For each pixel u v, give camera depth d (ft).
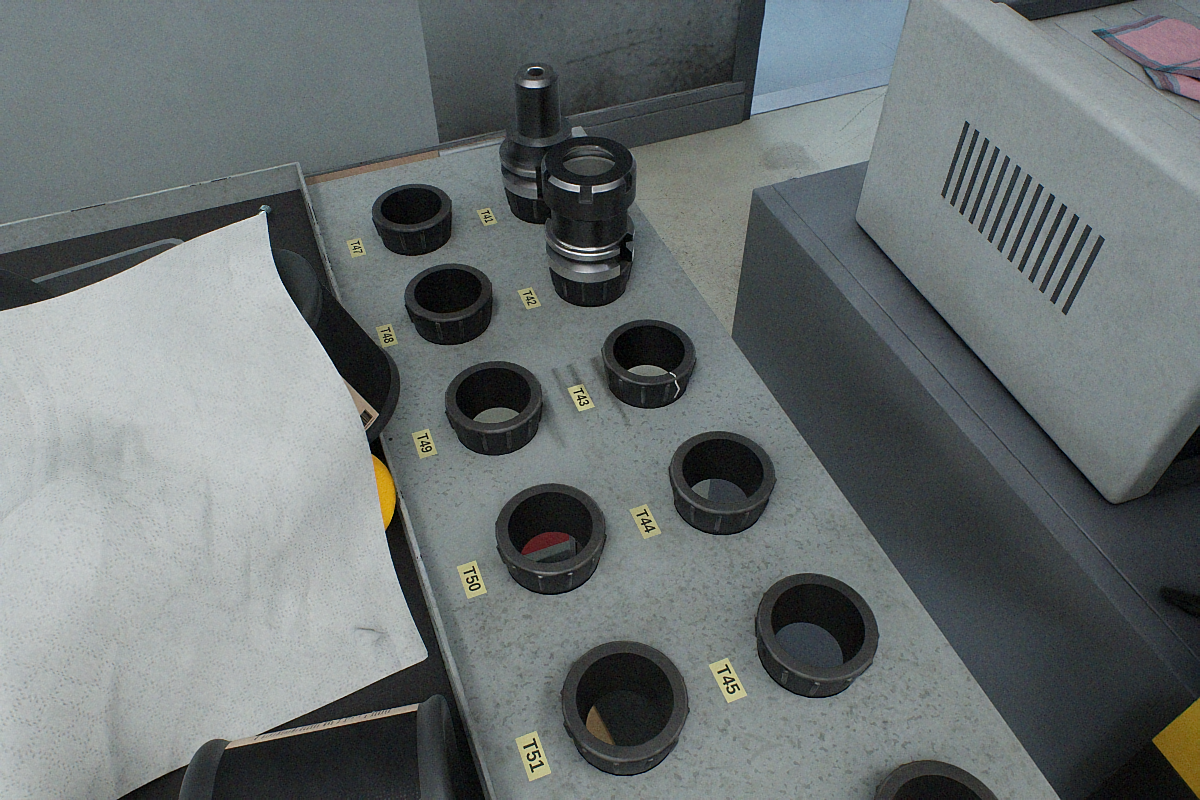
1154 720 2.080
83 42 5.532
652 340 2.009
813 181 3.218
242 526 1.469
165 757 1.410
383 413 1.787
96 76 5.691
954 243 2.554
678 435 1.888
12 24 5.328
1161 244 1.911
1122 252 2.012
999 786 1.411
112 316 1.590
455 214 2.400
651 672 1.481
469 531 1.733
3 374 1.545
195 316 1.494
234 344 1.499
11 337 1.564
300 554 1.535
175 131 6.109
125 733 1.375
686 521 1.750
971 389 2.547
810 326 3.076
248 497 1.478
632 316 2.131
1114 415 2.154
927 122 2.532
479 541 1.718
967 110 2.367
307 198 2.319
